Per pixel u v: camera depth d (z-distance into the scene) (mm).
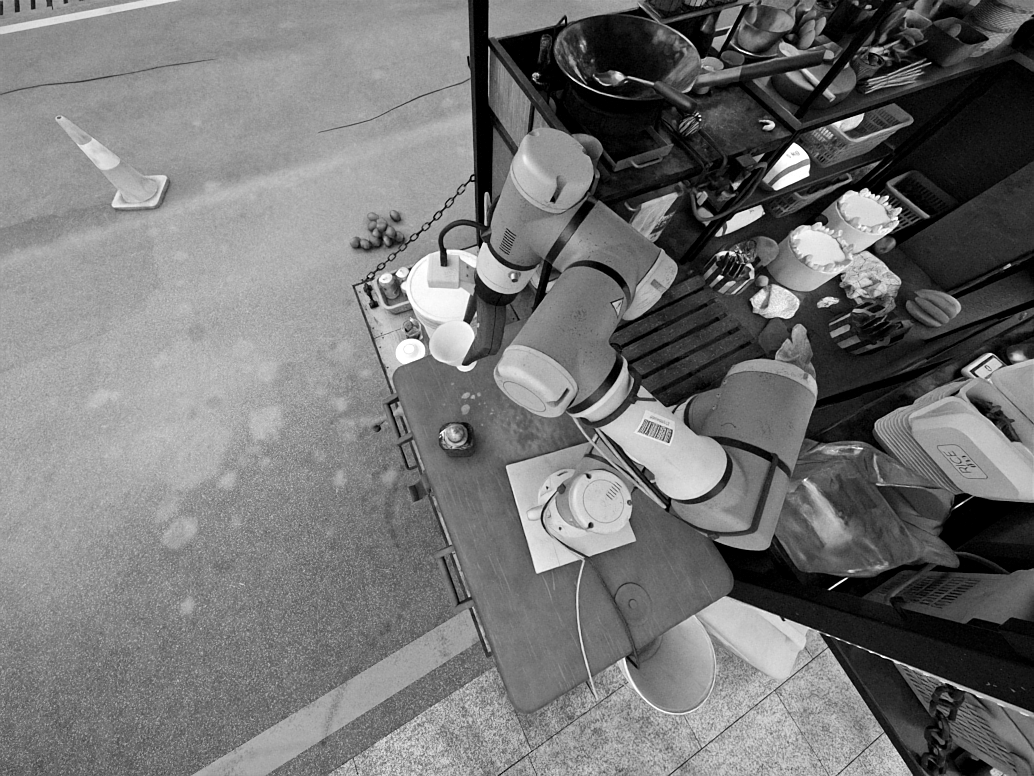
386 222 2065
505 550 640
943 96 1549
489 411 738
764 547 263
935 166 1645
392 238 2038
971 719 519
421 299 1104
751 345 1423
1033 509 653
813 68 1050
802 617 603
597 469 504
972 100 1317
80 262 1950
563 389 223
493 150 1166
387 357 1391
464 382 761
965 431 572
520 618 601
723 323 1459
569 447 714
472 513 662
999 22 1094
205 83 2571
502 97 964
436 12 3021
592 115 926
